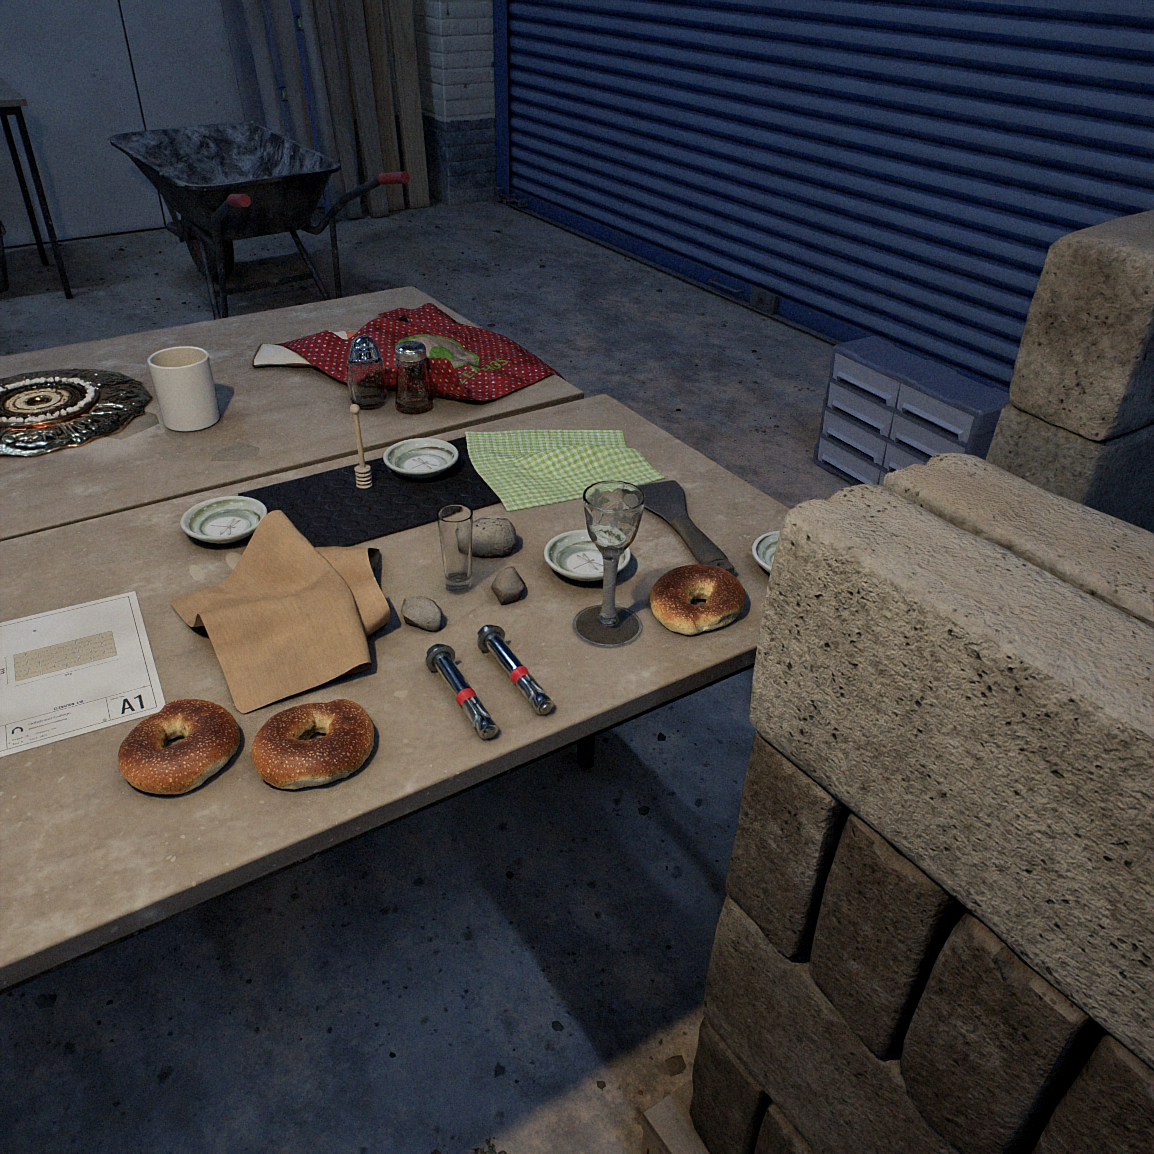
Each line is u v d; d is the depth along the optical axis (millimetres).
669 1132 1178
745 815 871
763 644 767
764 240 3936
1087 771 554
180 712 853
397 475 1258
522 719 888
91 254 4539
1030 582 633
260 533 1041
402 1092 1356
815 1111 927
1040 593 623
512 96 5137
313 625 945
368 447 1336
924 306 3408
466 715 879
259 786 814
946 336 3369
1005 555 659
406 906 1609
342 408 1432
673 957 1540
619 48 4321
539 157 5100
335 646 928
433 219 5178
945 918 711
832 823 780
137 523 1155
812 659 724
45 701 894
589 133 4683
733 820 1777
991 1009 668
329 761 805
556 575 1083
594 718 899
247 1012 1449
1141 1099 588
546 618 1016
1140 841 540
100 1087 1353
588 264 4572
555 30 4662
